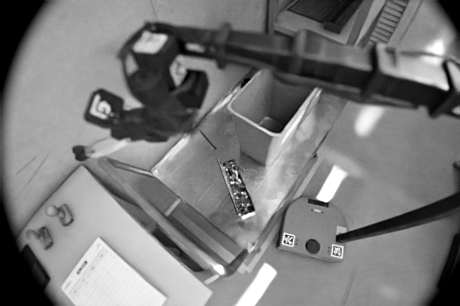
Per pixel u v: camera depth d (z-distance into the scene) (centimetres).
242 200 78.1
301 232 111.7
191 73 30.7
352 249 120.4
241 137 77.7
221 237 126.6
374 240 122.0
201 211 79.4
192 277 48.5
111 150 38.2
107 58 53.8
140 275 48.3
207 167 87.7
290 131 74.6
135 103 70.3
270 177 84.8
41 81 42.6
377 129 158.8
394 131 157.5
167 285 47.7
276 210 78.7
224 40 26.4
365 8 75.3
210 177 85.6
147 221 104.4
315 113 98.9
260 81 75.6
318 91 79.0
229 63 28.9
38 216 55.5
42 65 41.0
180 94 31.0
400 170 142.4
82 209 56.6
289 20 108.3
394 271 112.8
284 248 109.2
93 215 55.8
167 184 84.8
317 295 110.0
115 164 64.2
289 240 110.0
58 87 46.8
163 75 27.0
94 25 46.2
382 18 150.0
